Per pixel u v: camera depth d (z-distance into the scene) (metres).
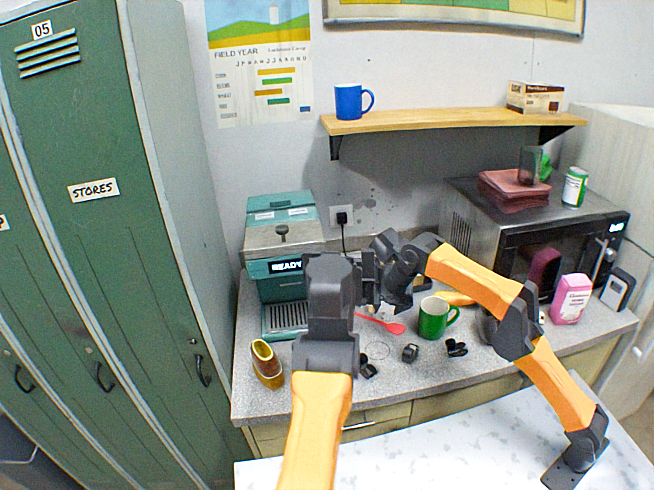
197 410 0.974
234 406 0.774
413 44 1.005
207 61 0.947
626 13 0.996
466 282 0.634
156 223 0.671
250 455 1.143
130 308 0.760
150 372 0.870
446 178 1.142
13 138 0.532
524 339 0.570
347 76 1.031
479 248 0.961
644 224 0.878
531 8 0.964
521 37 1.024
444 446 0.676
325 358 0.395
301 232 0.864
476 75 1.076
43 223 0.627
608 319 0.888
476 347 0.879
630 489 0.495
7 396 0.863
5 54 0.457
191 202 0.824
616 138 0.941
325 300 0.411
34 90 0.501
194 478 1.202
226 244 1.251
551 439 0.642
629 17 1.005
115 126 0.566
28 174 0.571
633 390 1.188
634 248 0.927
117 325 0.777
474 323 0.956
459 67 1.057
